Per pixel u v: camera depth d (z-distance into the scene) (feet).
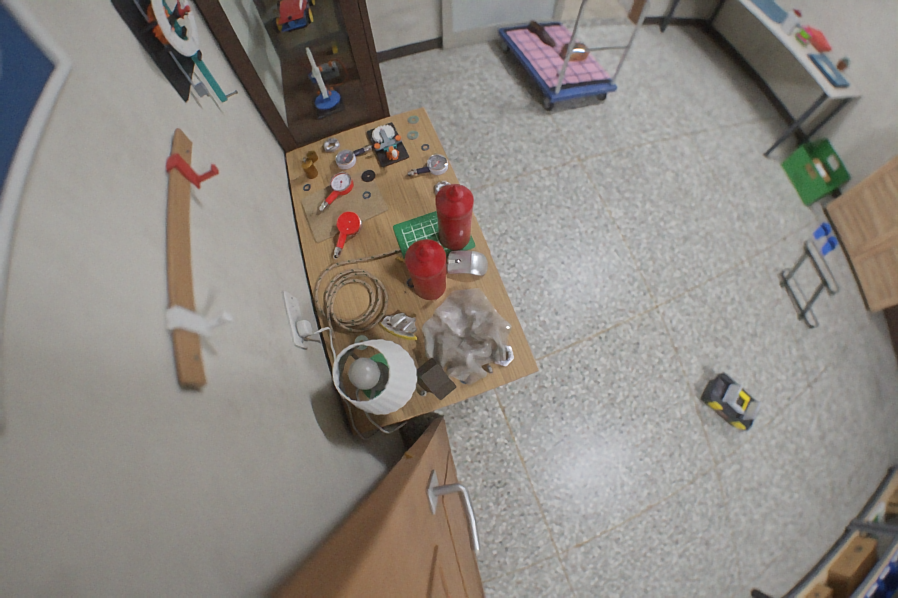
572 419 4.865
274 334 1.955
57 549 0.294
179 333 1.018
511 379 2.669
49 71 0.510
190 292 1.161
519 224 5.803
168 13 1.174
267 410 1.537
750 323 5.209
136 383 0.780
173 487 0.749
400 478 1.290
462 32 6.819
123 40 0.907
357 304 2.860
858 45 3.591
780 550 3.791
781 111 6.810
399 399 2.211
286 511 1.281
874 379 4.631
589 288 5.461
